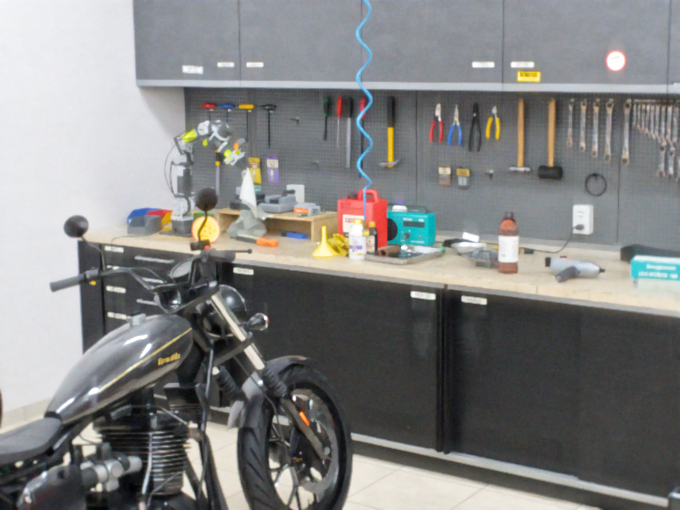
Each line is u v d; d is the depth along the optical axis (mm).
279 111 6178
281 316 5364
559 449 4663
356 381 5141
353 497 4763
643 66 4659
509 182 5483
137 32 6156
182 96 6531
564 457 4656
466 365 4848
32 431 3305
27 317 5759
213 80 5914
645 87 4666
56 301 5905
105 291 5913
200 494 3786
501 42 4990
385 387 5059
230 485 4908
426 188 5742
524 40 4929
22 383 5771
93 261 5929
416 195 5783
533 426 4714
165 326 3690
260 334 5451
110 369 3508
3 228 5588
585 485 4582
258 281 5410
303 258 5180
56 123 5799
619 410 4461
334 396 4506
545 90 4908
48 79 5732
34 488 3175
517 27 4938
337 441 4519
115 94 6110
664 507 4464
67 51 5816
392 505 4676
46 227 5807
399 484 4899
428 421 4959
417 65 5237
